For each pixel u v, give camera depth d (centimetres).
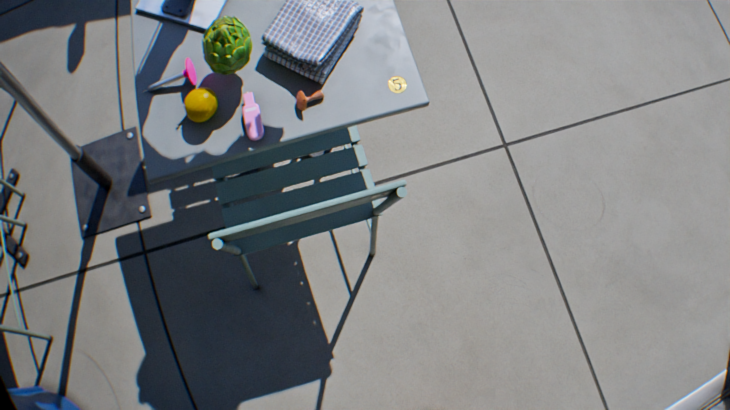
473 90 201.4
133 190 153.1
